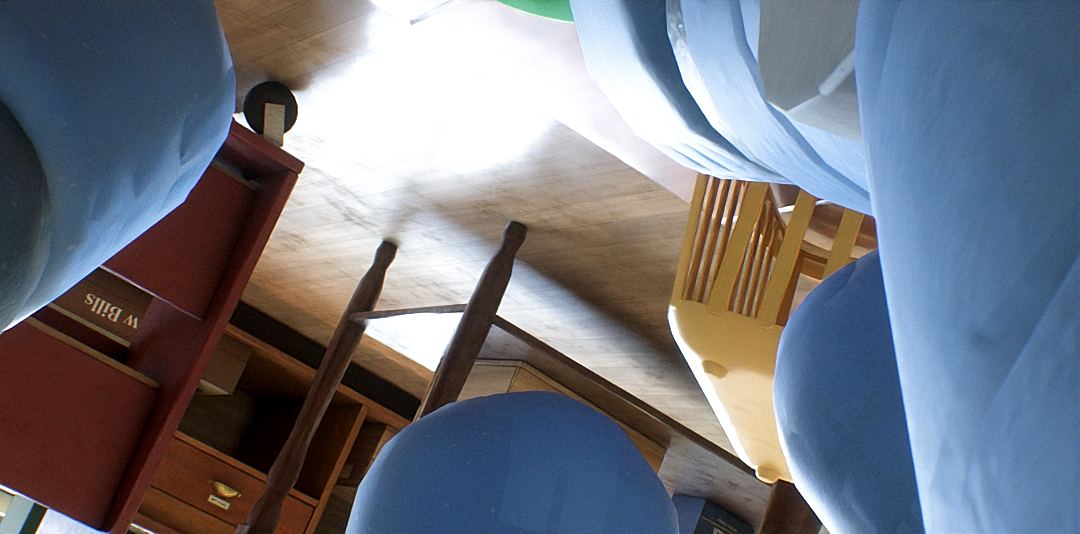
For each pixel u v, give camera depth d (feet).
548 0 0.953
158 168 0.356
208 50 0.370
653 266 9.720
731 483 11.103
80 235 0.334
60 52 0.326
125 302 14.108
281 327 14.734
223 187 9.292
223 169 9.359
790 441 0.390
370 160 9.950
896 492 0.357
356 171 10.231
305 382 15.089
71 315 14.024
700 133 0.300
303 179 10.779
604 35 0.320
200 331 9.040
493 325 9.863
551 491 0.394
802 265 1.798
